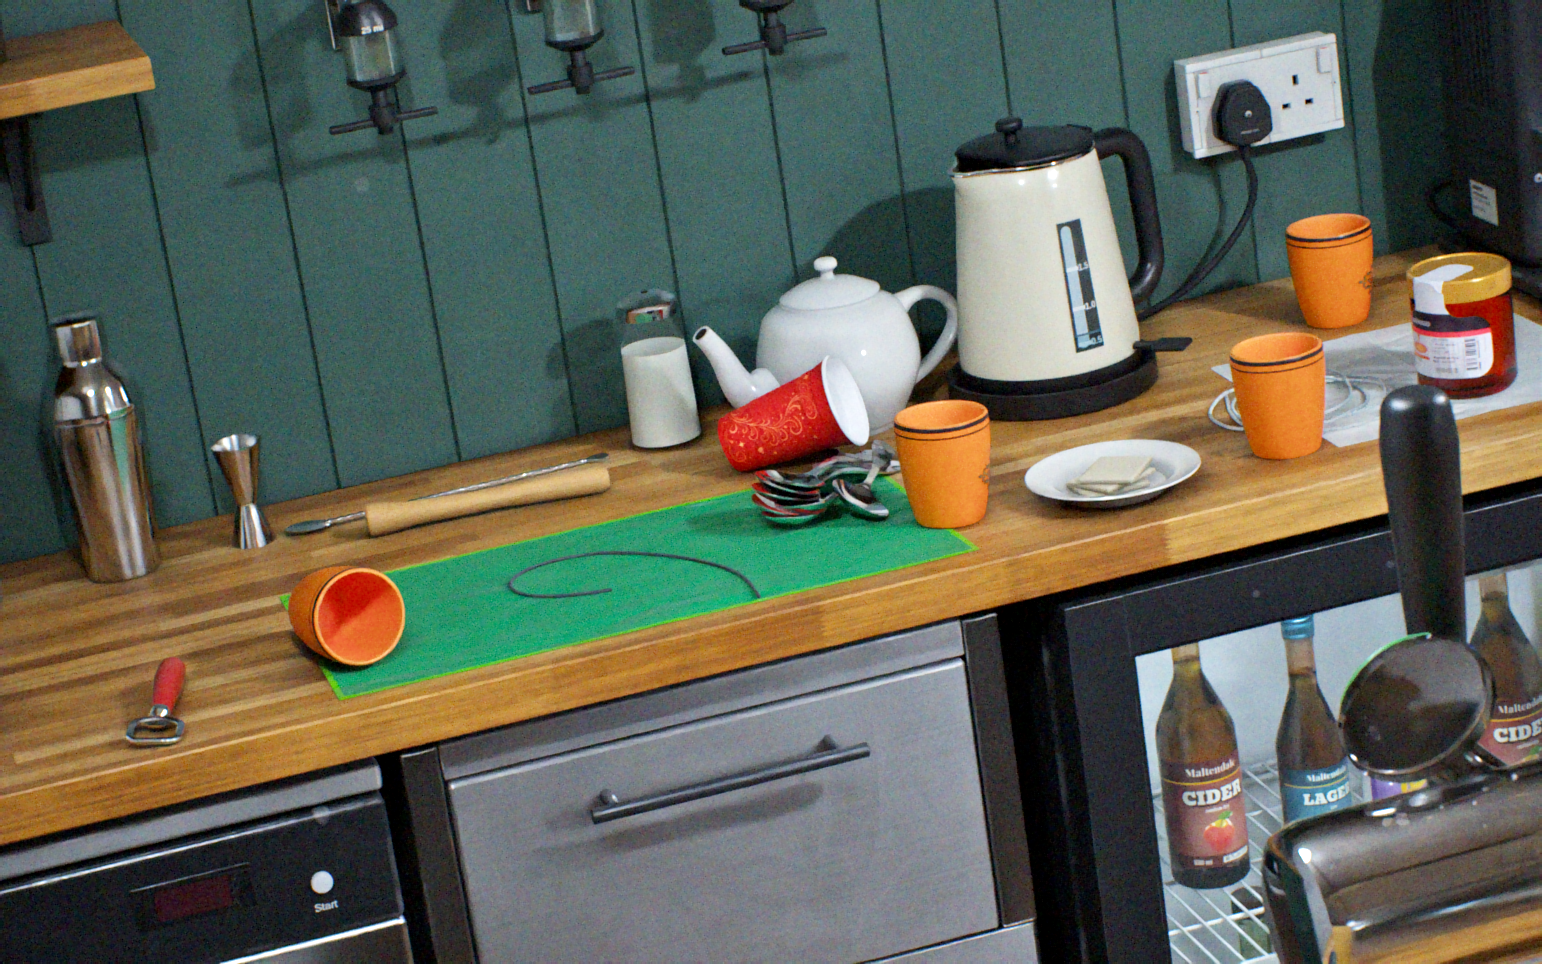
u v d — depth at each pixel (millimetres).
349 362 3414
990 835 3131
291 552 3292
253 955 2959
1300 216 3631
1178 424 3276
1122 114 3555
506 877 3019
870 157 3498
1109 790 3110
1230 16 3560
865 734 3072
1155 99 3560
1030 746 3228
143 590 3253
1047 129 3367
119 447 3242
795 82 3460
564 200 3429
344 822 2944
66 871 2899
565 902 3038
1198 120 3540
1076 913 3209
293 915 2952
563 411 3480
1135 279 3451
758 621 2982
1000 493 3174
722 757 3043
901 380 3346
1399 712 1608
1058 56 3523
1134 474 3108
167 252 3343
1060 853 3213
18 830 2862
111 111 3299
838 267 3517
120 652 3114
